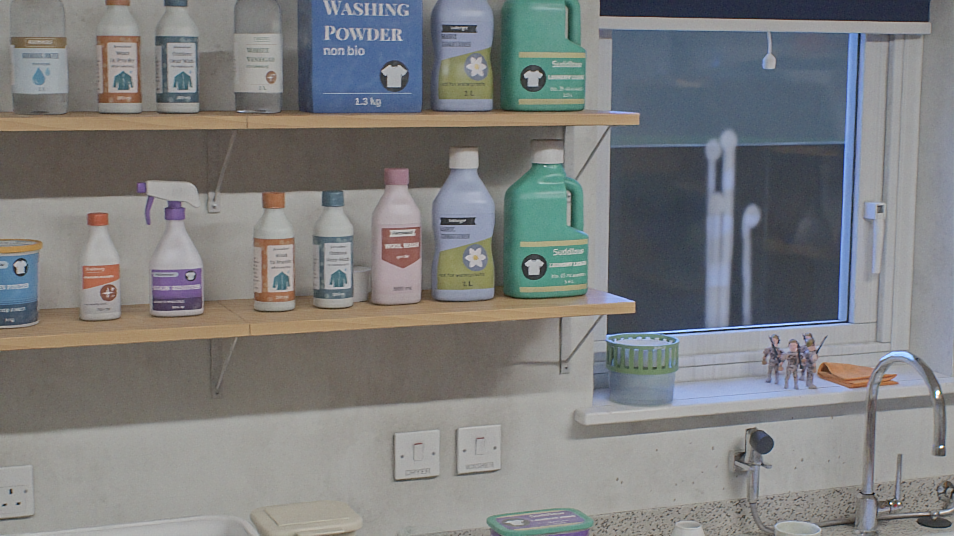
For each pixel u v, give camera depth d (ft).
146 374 8.504
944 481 10.567
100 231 7.842
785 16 10.093
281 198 8.161
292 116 7.776
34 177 8.150
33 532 7.592
